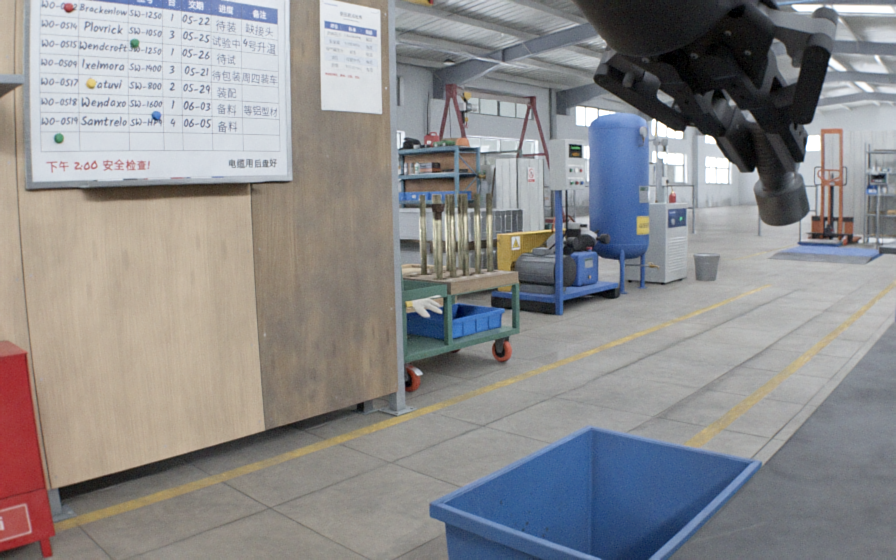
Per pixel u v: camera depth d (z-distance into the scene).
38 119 1.777
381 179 2.787
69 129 1.848
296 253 2.506
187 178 2.075
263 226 2.394
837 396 0.277
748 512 0.180
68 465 1.914
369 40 2.679
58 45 1.796
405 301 3.175
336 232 2.637
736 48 0.299
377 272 2.806
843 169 11.913
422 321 3.614
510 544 0.948
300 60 2.451
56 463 1.886
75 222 1.900
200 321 2.234
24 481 1.609
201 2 2.121
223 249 2.282
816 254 8.905
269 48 2.332
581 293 5.501
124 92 1.963
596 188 6.196
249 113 2.298
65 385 1.903
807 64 0.285
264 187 2.385
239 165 2.287
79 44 1.842
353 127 2.660
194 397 2.231
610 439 1.340
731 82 0.313
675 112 0.368
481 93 13.853
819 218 11.315
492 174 10.728
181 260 2.169
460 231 3.921
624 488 1.323
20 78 1.497
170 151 2.095
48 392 1.864
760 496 0.190
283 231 2.458
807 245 10.482
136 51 1.977
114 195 1.985
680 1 0.264
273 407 2.471
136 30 1.969
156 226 2.096
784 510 0.179
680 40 0.279
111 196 1.978
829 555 0.153
